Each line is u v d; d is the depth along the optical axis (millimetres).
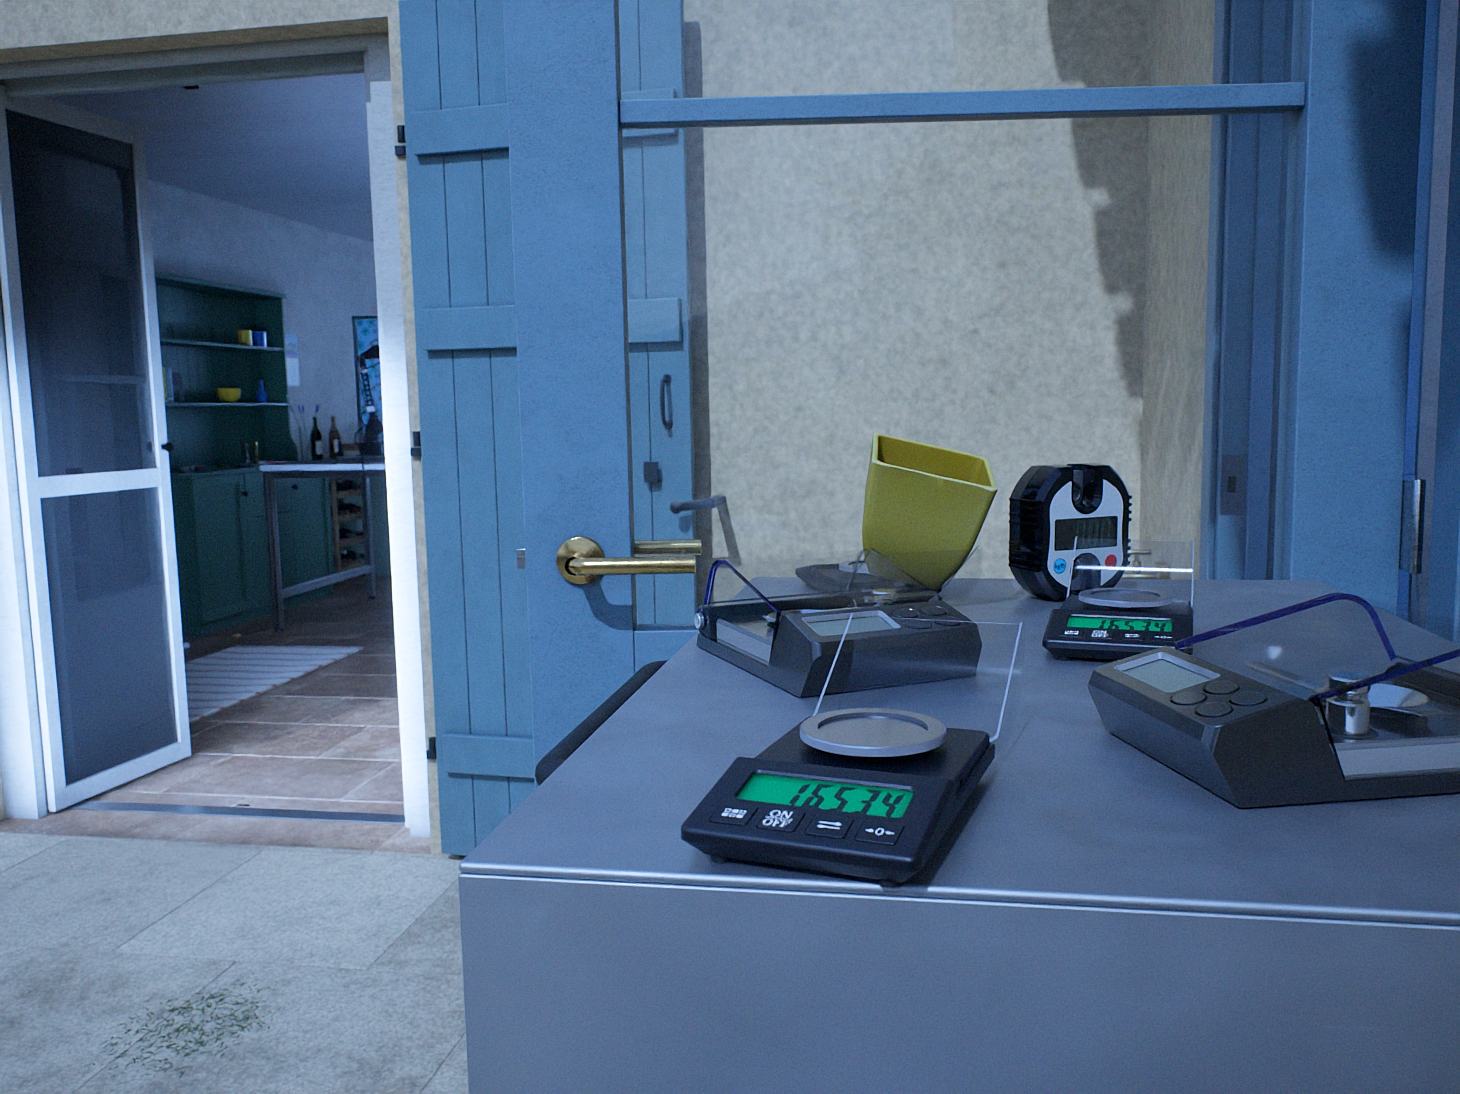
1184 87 1100
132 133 3784
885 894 365
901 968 366
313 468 6262
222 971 2511
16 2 3070
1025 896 357
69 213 3560
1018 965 360
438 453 2963
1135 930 352
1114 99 1103
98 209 3665
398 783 3759
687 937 378
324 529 7588
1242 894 352
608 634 1166
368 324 7317
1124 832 404
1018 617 807
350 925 2724
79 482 3592
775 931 372
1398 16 1084
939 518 810
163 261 6701
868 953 368
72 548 3582
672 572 1102
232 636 6324
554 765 596
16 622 3422
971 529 809
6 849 3251
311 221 8111
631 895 379
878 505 812
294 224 8071
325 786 3744
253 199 7241
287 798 3634
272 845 3240
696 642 744
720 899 374
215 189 6897
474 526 2961
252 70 3189
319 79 4675
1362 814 416
